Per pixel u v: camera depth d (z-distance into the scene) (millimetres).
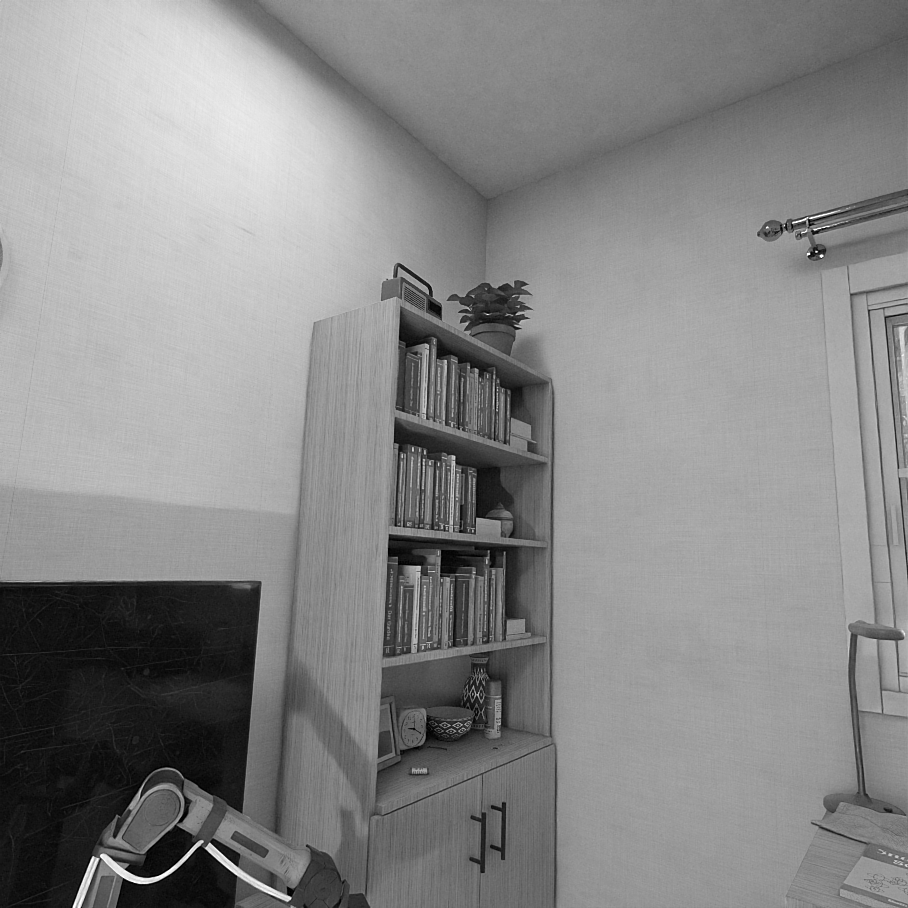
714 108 1983
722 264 1903
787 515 1690
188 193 1462
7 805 873
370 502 1478
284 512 1610
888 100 1698
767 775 1624
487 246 2481
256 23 1659
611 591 1954
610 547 1979
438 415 1681
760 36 1712
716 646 1746
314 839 1419
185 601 1102
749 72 1836
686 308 1949
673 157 2055
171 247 1418
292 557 1620
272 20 1703
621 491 1985
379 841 1326
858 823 1332
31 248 1190
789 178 1823
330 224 1818
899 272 1610
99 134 1308
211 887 1100
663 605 1851
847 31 1687
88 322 1262
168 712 1063
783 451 1720
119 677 1004
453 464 1707
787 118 1853
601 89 1921
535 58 1812
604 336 2107
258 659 1516
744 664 1697
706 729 1729
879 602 1541
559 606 2053
